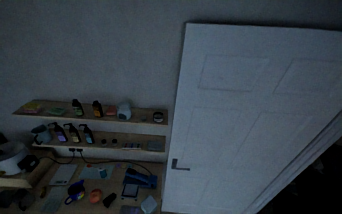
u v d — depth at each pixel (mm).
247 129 968
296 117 898
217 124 957
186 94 833
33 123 1235
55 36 831
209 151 1122
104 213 1102
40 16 780
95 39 827
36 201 1151
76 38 830
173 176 1354
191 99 851
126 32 797
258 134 991
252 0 698
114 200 1173
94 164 1415
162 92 1001
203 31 646
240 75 755
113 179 1306
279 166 1176
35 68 949
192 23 631
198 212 1775
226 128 974
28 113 957
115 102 1071
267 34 645
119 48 846
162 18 751
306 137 982
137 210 1114
